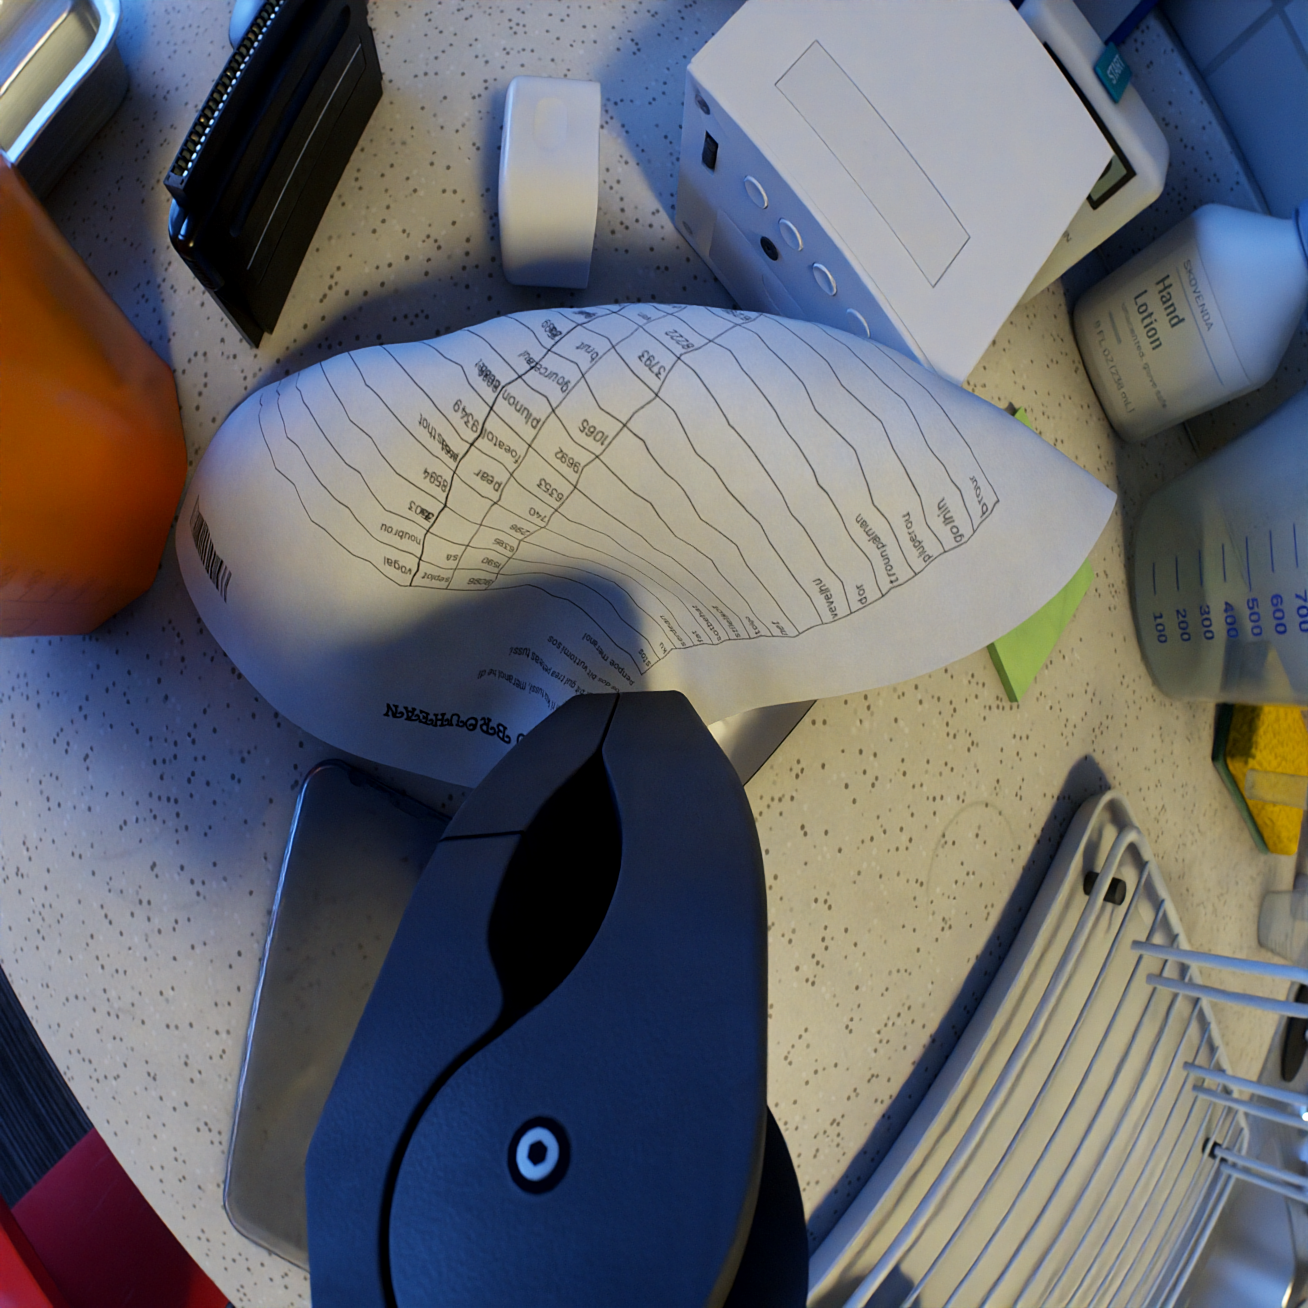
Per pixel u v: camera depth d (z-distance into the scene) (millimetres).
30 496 111
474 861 103
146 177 194
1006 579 111
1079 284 258
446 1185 62
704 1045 72
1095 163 130
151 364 170
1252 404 219
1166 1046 234
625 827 104
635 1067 71
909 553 115
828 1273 186
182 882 181
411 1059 76
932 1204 180
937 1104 201
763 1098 66
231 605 162
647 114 226
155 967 177
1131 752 242
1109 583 246
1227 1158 199
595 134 168
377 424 127
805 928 212
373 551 138
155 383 171
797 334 116
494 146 216
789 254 163
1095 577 244
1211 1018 210
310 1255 56
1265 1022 258
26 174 166
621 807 108
